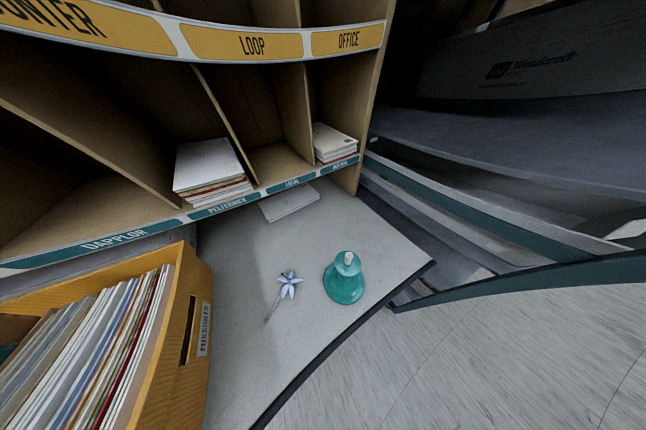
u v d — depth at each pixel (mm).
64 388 202
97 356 214
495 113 425
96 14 155
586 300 1014
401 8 463
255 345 279
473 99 524
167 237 355
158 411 184
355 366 803
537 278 286
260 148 464
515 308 968
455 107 499
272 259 390
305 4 366
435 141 357
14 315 240
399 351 834
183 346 249
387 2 249
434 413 732
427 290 583
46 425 192
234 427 234
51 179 317
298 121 337
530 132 336
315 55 228
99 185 339
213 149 347
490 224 301
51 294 264
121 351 211
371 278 344
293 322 296
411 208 485
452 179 571
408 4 439
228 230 467
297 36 208
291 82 292
